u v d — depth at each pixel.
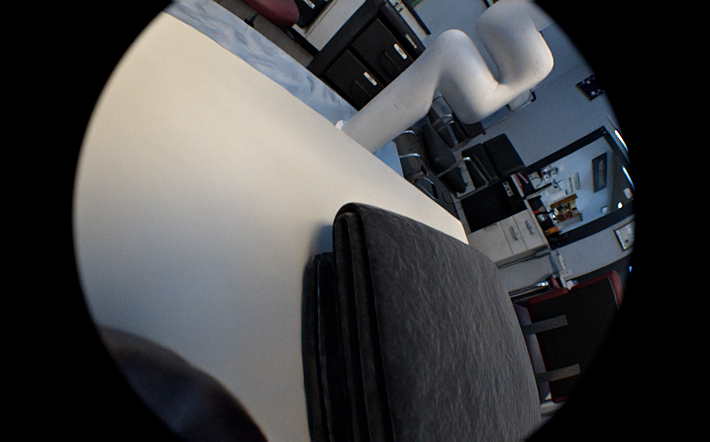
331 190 0.140
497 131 3.404
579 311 0.828
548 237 2.504
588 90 2.539
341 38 1.068
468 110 0.433
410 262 0.095
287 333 0.084
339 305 0.088
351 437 0.068
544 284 1.050
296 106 0.151
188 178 0.082
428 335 0.083
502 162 1.832
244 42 0.442
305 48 2.125
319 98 0.561
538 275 2.479
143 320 0.056
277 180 0.113
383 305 0.077
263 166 0.110
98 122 0.064
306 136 0.145
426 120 3.551
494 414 0.092
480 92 0.405
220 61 0.118
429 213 0.240
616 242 2.004
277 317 0.084
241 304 0.077
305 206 0.119
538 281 2.459
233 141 0.103
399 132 0.505
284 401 0.073
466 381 0.087
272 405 0.070
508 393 0.111
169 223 0.071
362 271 0.086
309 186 0.127
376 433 0.061
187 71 0.099
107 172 0.062
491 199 3.132
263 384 0.071
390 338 0.072
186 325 0.063
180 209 0.076
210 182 0.088
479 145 2.061
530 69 0.365
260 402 0.068
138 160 0.071
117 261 0.057
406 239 0.101
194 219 0.078
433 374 0.076
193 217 0.078
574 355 0.789
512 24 0.334
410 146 3.156
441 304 0.097
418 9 2.310
